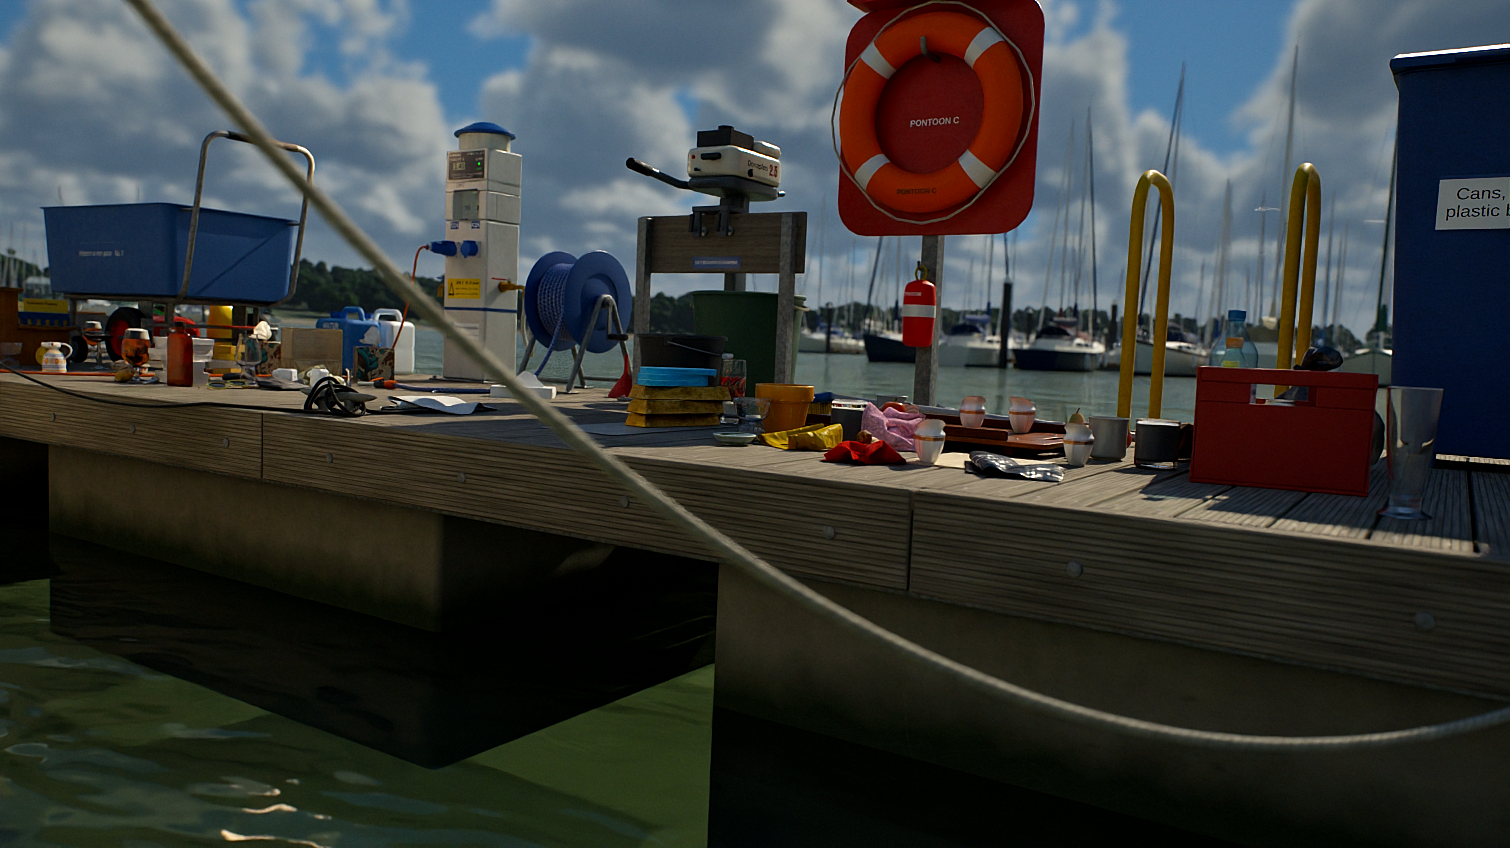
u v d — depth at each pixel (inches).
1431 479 92.25
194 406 113.54
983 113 138.53
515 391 31.89
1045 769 71.69
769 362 149.25
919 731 76.48
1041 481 77.90
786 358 140.73
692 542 79.57
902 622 76.82
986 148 137.61
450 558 103.78
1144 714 68.10
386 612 106.89
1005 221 141.19
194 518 124.31
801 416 102.48
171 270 175.46
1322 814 62.92
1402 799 60.72
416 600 104.43
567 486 85.93
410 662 105.29
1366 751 61.57
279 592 116.19
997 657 73.14
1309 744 41.37
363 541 108.31
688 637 137.96
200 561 124.03
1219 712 65.71
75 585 139.65
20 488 168.71
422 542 103.61
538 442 89.47
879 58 145.05
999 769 73.41
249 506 118.45
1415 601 55.21
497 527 108.60
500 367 31.75
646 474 81.60
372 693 108.58
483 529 107.04
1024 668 72.16
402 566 105.31
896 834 77.80
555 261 174.22
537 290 171.36
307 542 113.20
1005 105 136.18
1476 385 100.04
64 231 187.96
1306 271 129.72
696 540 79.37
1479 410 100.09
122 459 132.16
